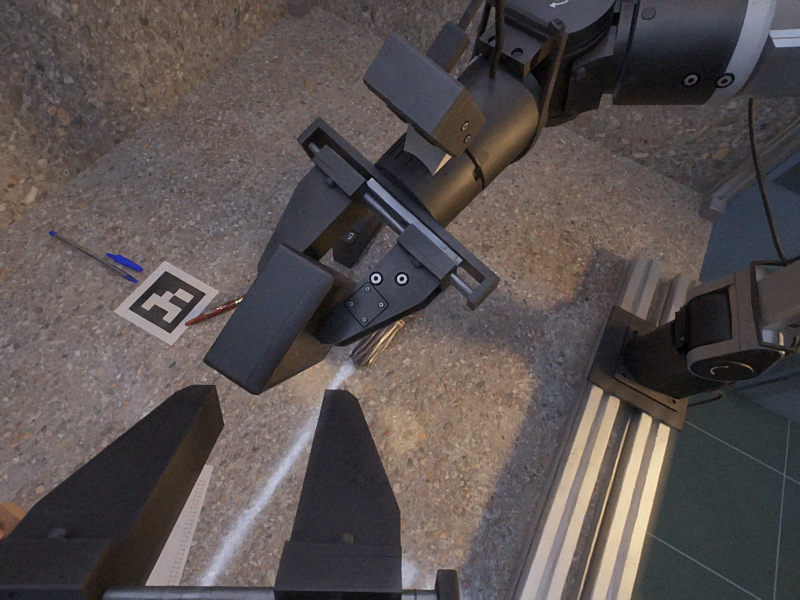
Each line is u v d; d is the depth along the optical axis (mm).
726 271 1104
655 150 750
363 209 257
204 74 737
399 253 230
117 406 496
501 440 534
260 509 468
